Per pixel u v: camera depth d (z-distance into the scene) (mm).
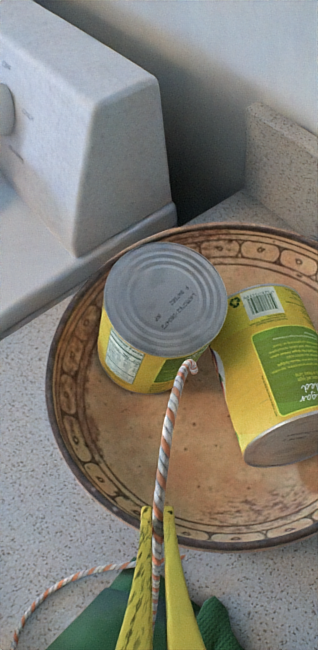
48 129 454
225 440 393
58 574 359
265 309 357
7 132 507
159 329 327
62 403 389
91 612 330
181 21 487
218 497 364
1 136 534
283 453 351
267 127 445
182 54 519
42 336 467
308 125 431
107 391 416
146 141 450
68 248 497
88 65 426
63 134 437
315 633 321
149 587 165
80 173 436
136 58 599
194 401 413
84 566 360
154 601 228
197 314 334
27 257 510
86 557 364
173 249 347
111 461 378
